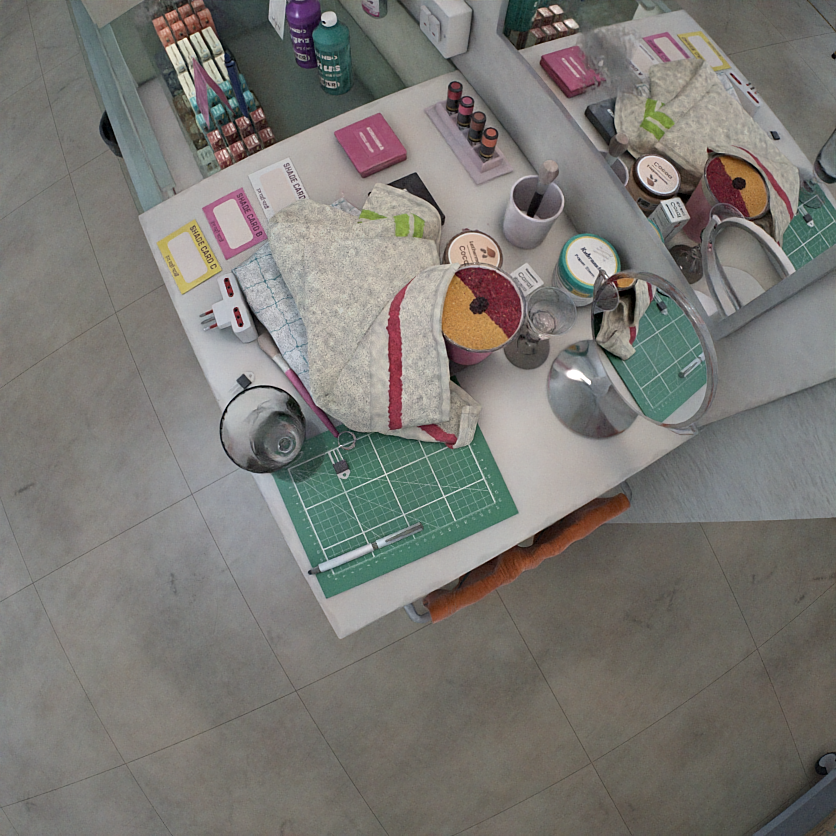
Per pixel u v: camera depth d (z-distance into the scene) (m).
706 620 1.580
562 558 1.602
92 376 1.647
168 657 1.533
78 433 1.621
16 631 1.524
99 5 0.762
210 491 1.607
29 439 1.614
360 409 0.651
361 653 1.552
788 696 1.544
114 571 1.565
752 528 1.623
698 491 0.841
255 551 1.586
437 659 1.554
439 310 0.599
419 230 0.697
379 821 1.475
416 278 0.635
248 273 0.690
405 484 0.703
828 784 1.333
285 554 1.587
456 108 0.749
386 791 1.491
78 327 1.669
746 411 0.635
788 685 1.550
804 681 1.551
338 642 1.555
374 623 1.565
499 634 1.567
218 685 1.526
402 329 0.632
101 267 1.699
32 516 1.580
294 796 1.481
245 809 1.469
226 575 1.574
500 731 1.525
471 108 0.713
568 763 1.512
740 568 1.605
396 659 1.552
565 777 1.505
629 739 1.524
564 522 0.878
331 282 0.650
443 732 1.522
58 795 1.444
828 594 1.595
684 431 0.559
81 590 1.553
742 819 1.478
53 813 1.432
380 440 0.710
